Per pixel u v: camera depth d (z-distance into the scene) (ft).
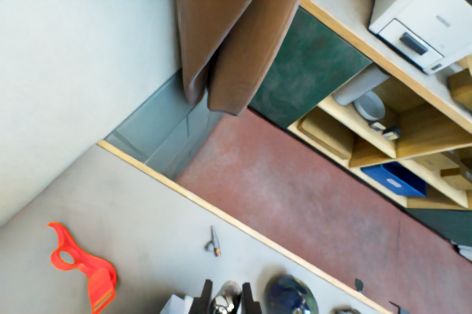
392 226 5.114
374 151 4.416
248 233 0.916
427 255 5.144
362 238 4.643
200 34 0.707
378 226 4.952
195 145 3.476
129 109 0.952
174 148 2.220
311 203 4.530
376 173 4.709
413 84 2.415
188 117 2.003
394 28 2.247
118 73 0.746
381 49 2.348
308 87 3.290
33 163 0.631
